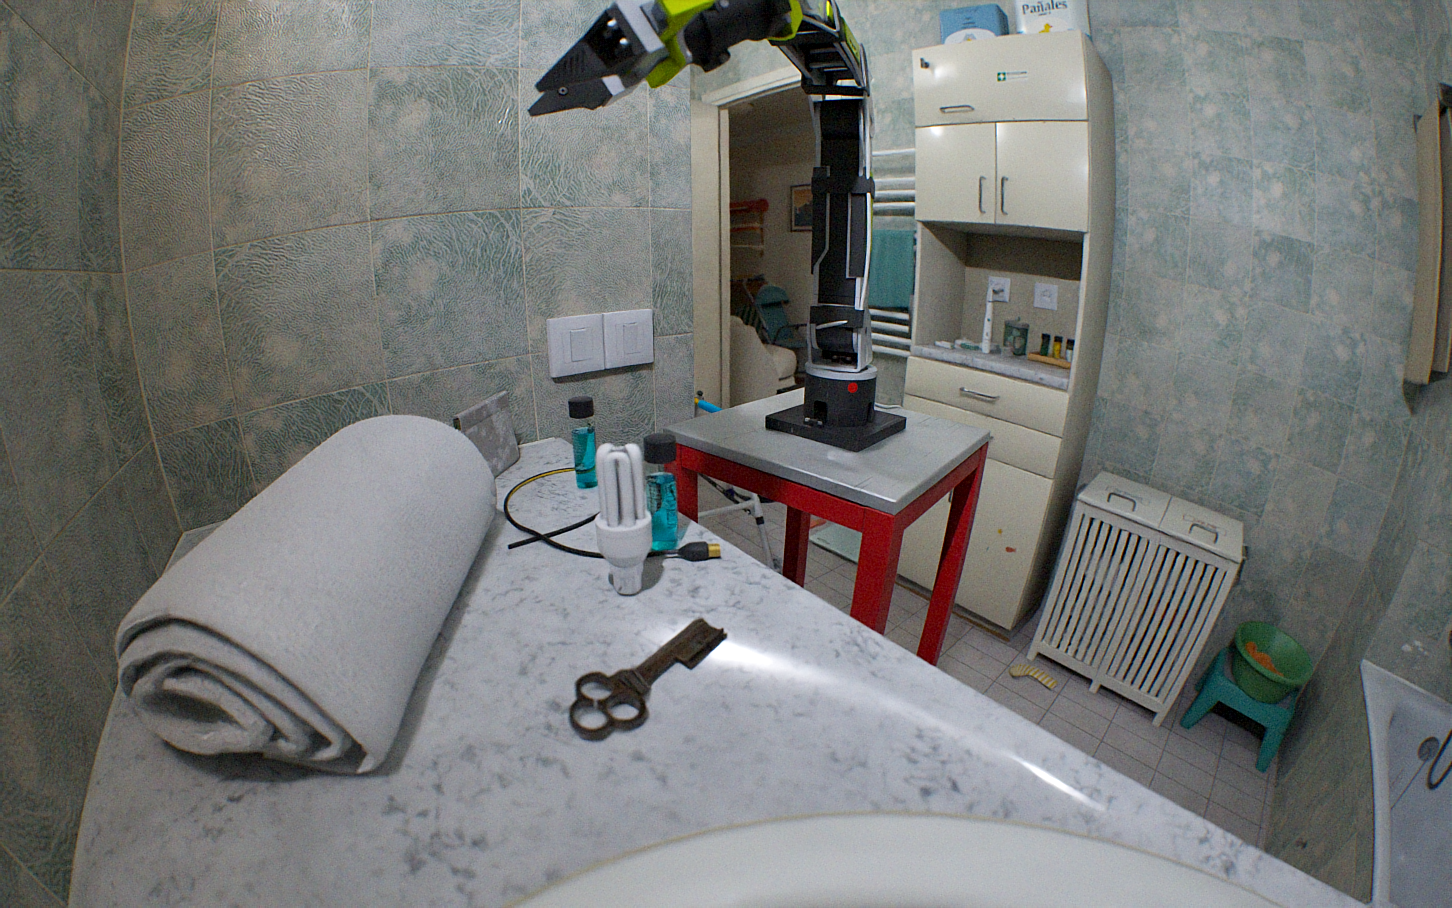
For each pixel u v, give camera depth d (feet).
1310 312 2.583
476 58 1.773
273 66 1.295
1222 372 3.517
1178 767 3.213
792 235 15.366
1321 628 2.802
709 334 9.598
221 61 1.148
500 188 2.067
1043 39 3.096
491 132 1.948
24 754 0.380
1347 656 2.202
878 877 0.627
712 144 8.344
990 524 5.043
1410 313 1.640
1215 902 0.401
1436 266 1.079
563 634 1.241
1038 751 0.831
